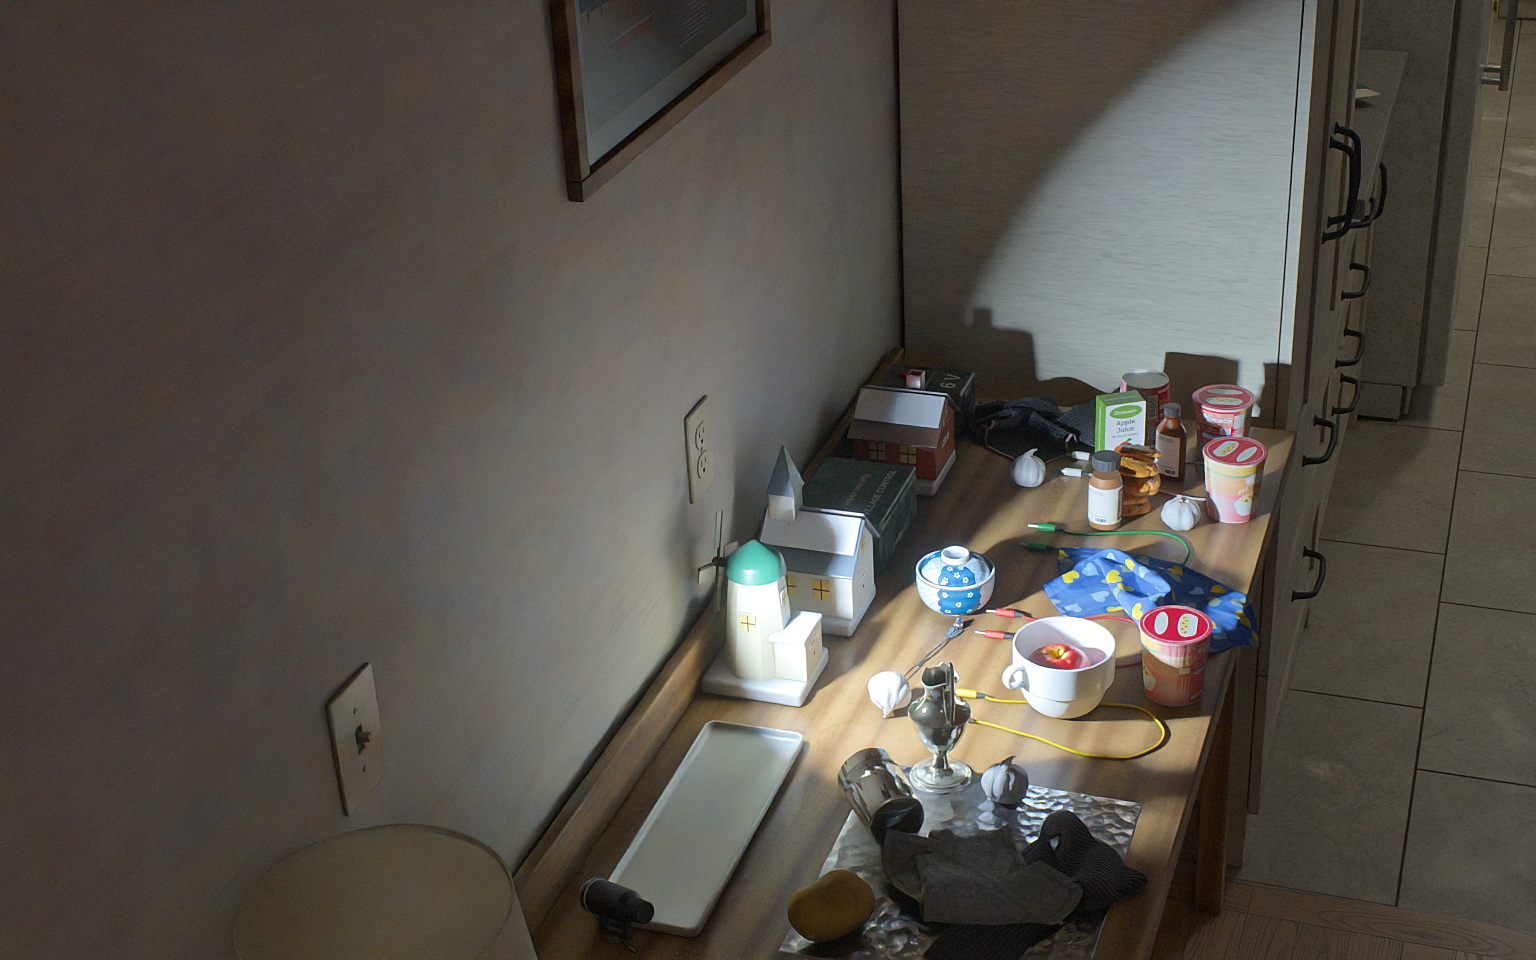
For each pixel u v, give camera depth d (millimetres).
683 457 2475
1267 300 3080
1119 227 3103
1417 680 4038
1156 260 3108
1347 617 4249
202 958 1622
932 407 2933
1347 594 4328
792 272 2776
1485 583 4344
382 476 1801
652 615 2439
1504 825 3632
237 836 1649
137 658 1497
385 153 1743
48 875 1429
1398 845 3595
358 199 1711
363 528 1780
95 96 1381
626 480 2318
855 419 2958
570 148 2062
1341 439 4551
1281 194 3001
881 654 2599
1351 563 4438
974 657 2584
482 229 1923
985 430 3092
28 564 1371
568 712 2240
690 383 2469
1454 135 4653
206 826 1606
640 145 2204
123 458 1454
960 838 2236
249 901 1562
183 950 1595
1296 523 3654
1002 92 3067
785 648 2496
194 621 1559
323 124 1648
